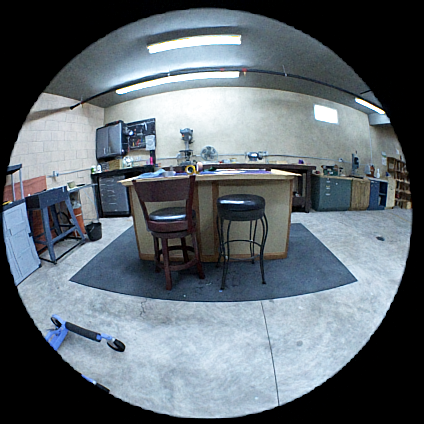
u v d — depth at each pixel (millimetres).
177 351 922
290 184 1764
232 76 2829
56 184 2563
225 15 1031
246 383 653
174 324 1168
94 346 830
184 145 4004
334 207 3530
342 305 1074
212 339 1027
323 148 3728
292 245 2261
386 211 3296
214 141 3935
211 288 1580
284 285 1508
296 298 1321
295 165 3344
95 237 2646
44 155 2127
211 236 1974
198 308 1343
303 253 2023
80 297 1323
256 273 1755
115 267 1909
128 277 1734
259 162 3402
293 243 2314
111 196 3797
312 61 1763
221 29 1349
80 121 2996
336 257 1796
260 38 1480
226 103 3673
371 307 892
